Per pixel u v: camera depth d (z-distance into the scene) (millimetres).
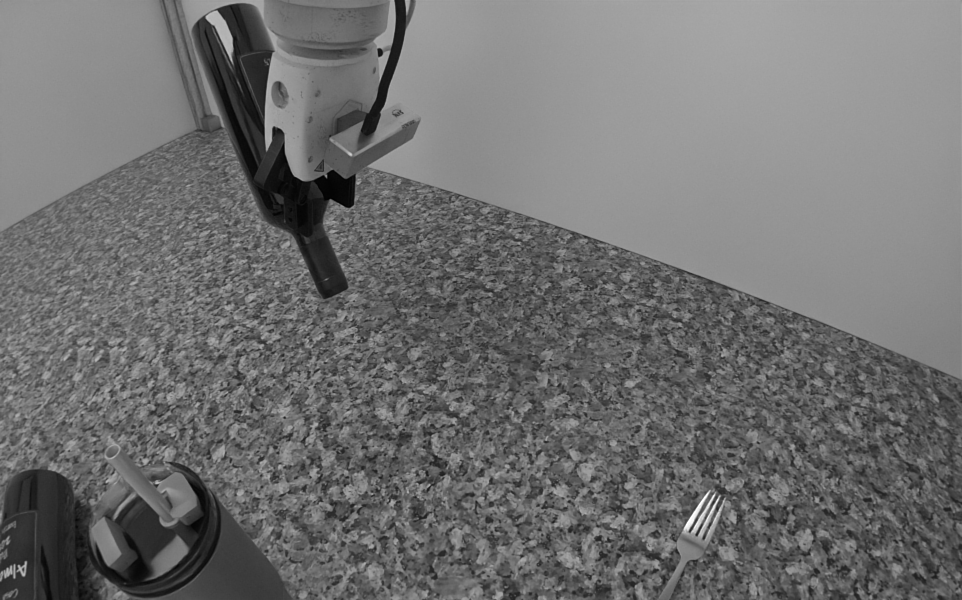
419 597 413
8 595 321
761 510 454
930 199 476
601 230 790
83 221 957
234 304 720
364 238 832
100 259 837
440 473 508
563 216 818
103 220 951
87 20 954
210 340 664
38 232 941
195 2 1058
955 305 512
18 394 590
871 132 482
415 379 603
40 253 872
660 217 715
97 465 510
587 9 600
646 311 676
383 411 569
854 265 574
